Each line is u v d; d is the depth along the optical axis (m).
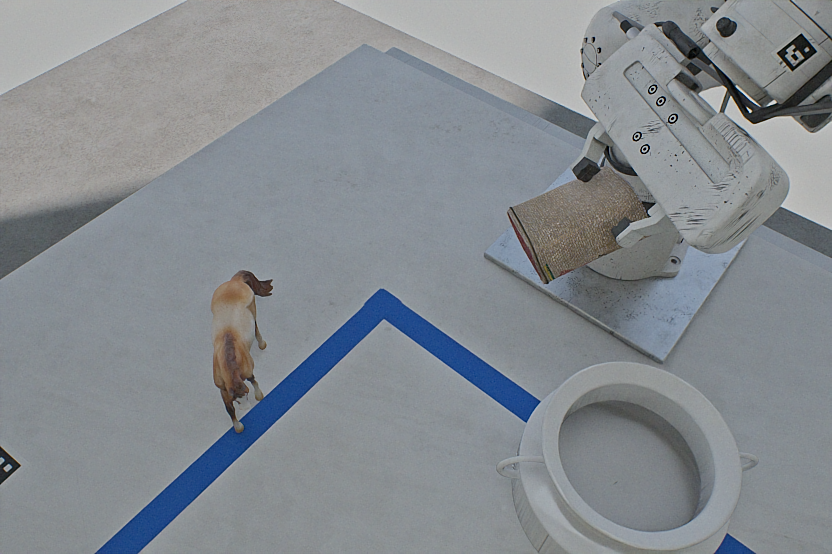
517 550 0.679
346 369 0.814
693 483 0.715
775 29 0.408
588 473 0.722
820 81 0.425
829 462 0.737
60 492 0.719
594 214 0.519
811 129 0.484
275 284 0.898
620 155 0.763
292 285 0.897
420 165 1.047
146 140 2.248
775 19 0.407
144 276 0.907
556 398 0.644
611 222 0.517
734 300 0.878
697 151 0.458
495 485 0.722
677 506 0.699
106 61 2.542
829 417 0.771
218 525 0.696
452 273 0.909
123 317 0.864
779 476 0.727
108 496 0.716
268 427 0.765
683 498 0.705
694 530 0.570
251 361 0.718
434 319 0.861
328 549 0.680
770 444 0.751
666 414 0.680
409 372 0.811
